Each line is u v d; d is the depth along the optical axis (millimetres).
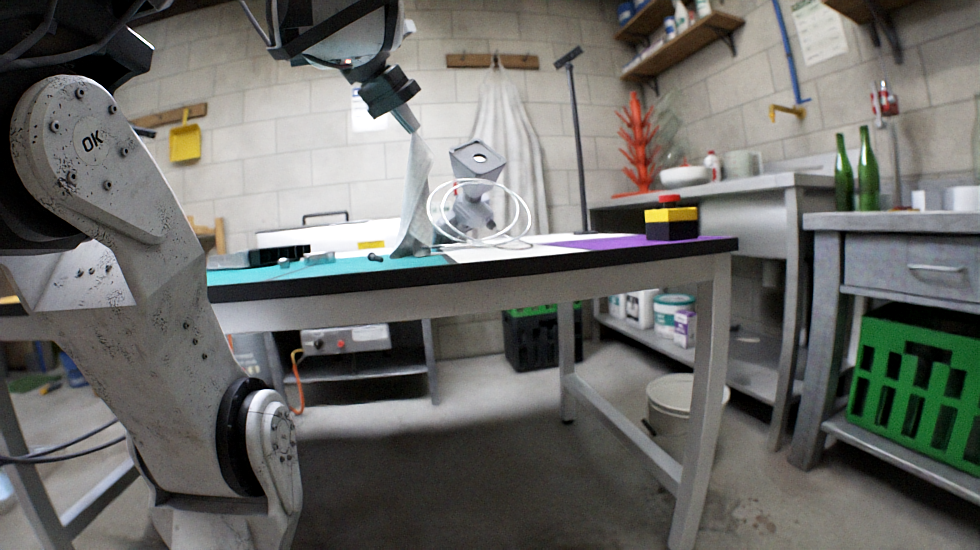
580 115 2228
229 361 336
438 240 811
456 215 784
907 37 641
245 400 328
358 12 277
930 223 427
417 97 2038
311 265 624
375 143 2014
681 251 514
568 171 2236
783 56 1179
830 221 681
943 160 625
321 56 319
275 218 1933
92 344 194
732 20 1324
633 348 2059
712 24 1392
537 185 2144
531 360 1886
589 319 2329
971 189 350
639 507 811
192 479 266
